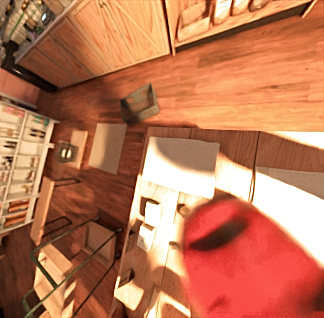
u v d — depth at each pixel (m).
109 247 1.205
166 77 1.314
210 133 0.320
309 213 0.216
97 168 1.693
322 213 0.209
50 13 1.238
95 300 1.377
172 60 1.305
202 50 1.146
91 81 2.115
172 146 0.327
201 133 0.332
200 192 0.275
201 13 1.076
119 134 1.553
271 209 0.241
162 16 0.981
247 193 0.264
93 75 1.951
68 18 1.143
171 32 1.069
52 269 0.907
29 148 2.320
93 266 1.468
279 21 0.876
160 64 1.382
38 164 2.322
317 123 0.714
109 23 1.107
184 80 1.198
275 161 0.249
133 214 0.407
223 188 0.288
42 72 2.165
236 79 0.964
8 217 2.038
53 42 1.413
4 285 2.822
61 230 1.933
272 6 0.831
